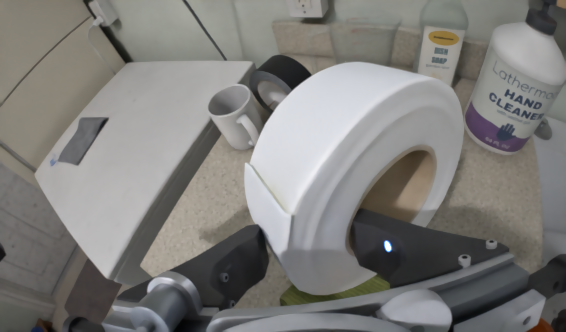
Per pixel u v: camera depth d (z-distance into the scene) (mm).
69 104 763
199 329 56
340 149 96
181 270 90
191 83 624
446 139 136
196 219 390
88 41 761
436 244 73
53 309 1209
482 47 352
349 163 100
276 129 126
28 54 560
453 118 130
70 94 757
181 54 823
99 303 1207
